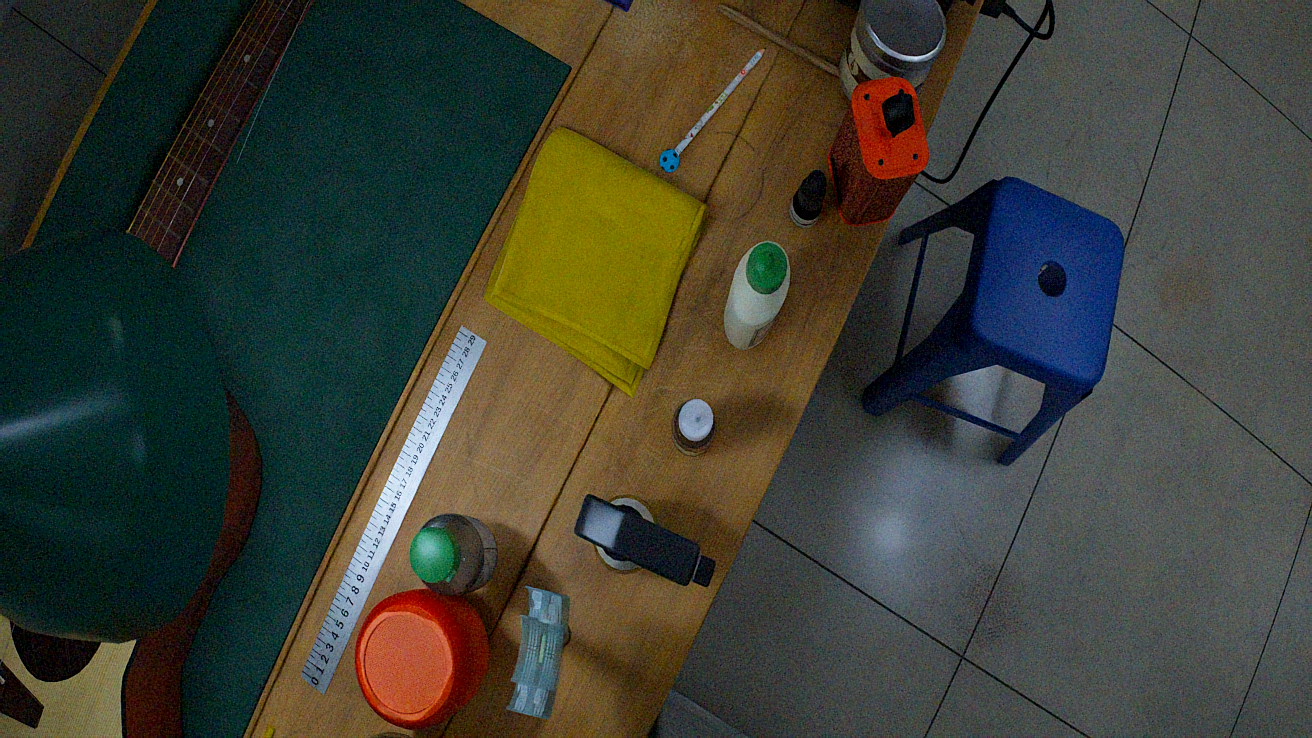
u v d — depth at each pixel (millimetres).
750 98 868
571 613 812
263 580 811
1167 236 1736
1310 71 1786
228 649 803
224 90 745
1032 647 1642
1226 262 1730
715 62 872
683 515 822
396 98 866
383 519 821
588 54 875
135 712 707
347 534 821
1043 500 1675
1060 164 1754
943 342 1346
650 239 844
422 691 678
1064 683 1632
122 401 341
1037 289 1264
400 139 861
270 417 829
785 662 1643
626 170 837
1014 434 1525
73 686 689
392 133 861
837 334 841
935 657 1642
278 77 870
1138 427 1690
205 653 803
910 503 1676
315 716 800
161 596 378
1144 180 1751
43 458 315
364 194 854
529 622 669
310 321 840
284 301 843
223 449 388
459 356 839
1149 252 1732
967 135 1760
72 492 325
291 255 848
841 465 1685
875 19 779
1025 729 1623
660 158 848
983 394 1699
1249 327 1713
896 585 1658
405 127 862
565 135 849
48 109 1785
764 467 827
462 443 830
